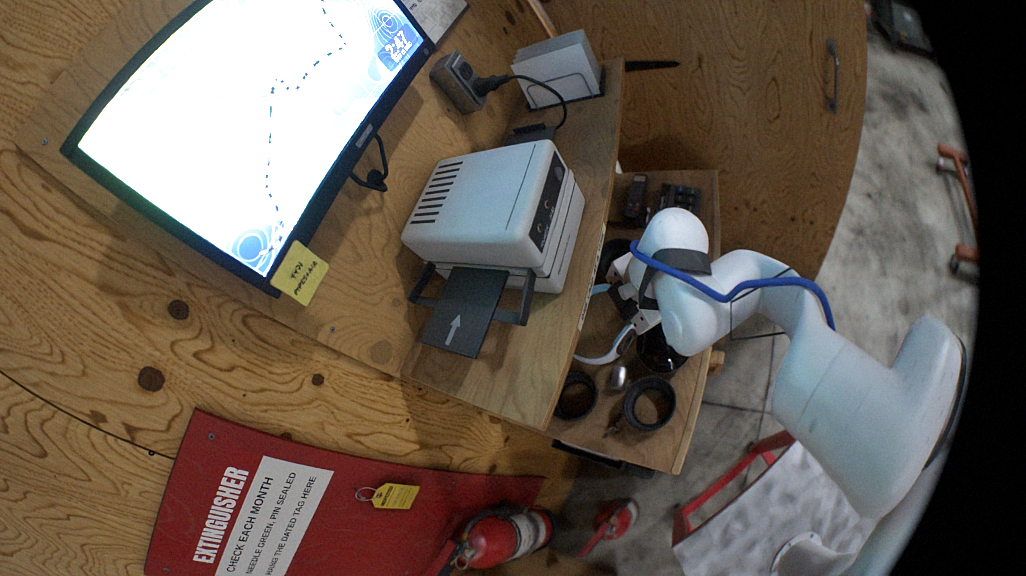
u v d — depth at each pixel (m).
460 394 0.430
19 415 0.176
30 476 0.168
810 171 0.540
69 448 0.217
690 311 0.256
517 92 0.701
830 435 0.083
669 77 0.723
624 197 0.801
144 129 0.215
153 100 0.215
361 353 0.473
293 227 0.336
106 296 0.265
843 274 0.697
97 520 0.221
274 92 0.298
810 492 0.235
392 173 0.490
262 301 0.378
